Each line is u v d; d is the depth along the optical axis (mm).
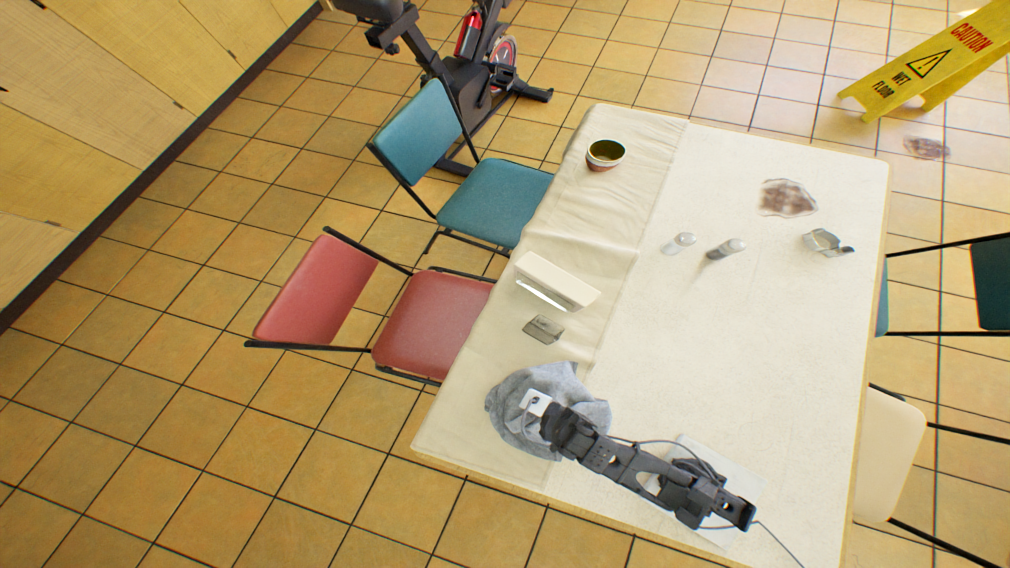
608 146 818
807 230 778
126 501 1252
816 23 2079
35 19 1178
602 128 899
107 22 1334
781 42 2027
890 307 1438
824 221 785
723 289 732
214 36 1679
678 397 657
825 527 577
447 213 1159
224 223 1672
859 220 784
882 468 857
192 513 1233
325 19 2211
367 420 1331
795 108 1842
